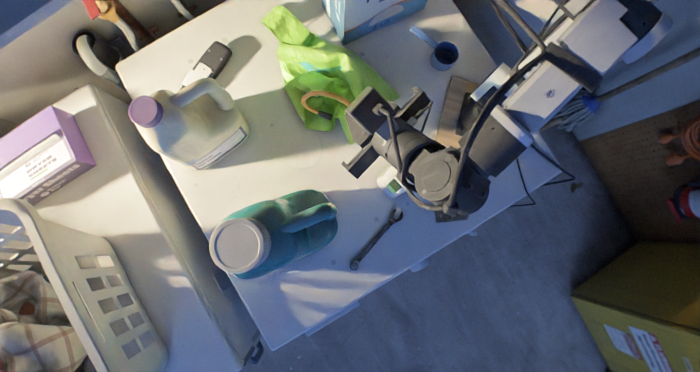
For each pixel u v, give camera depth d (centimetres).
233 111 68.7
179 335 74.0
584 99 148.9
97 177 76.9
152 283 75.0
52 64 83.6
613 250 173.8
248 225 47.7
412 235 76.7
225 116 67.8
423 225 77.0
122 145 79.2
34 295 61.7
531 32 39.2
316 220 54.0
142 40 95.2
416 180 44.9
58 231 58.3
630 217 170.5
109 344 54.8
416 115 53.1
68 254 57.6
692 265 128.1
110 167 77.1
